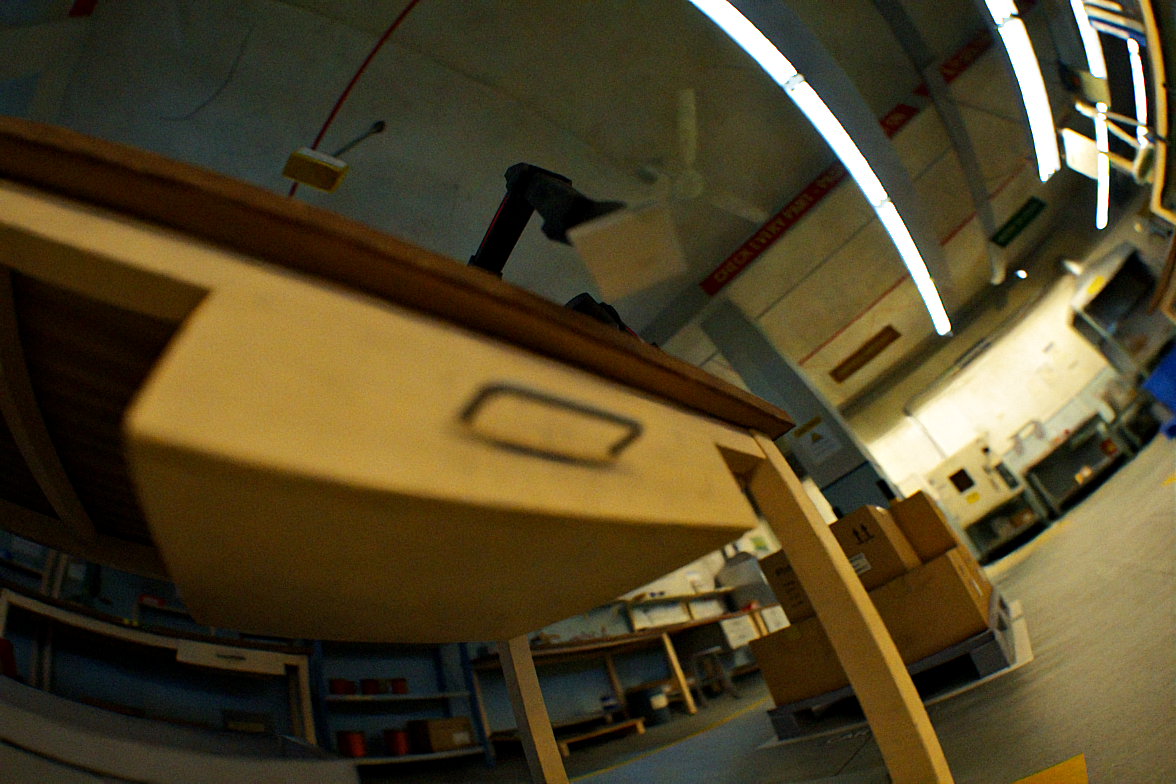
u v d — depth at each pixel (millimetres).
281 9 1186
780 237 3025
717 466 388
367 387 205
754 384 2990
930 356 4030
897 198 2267
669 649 2592
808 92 1696
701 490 336
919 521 1346
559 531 244
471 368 272
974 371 4576
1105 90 629
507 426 252
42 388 217
